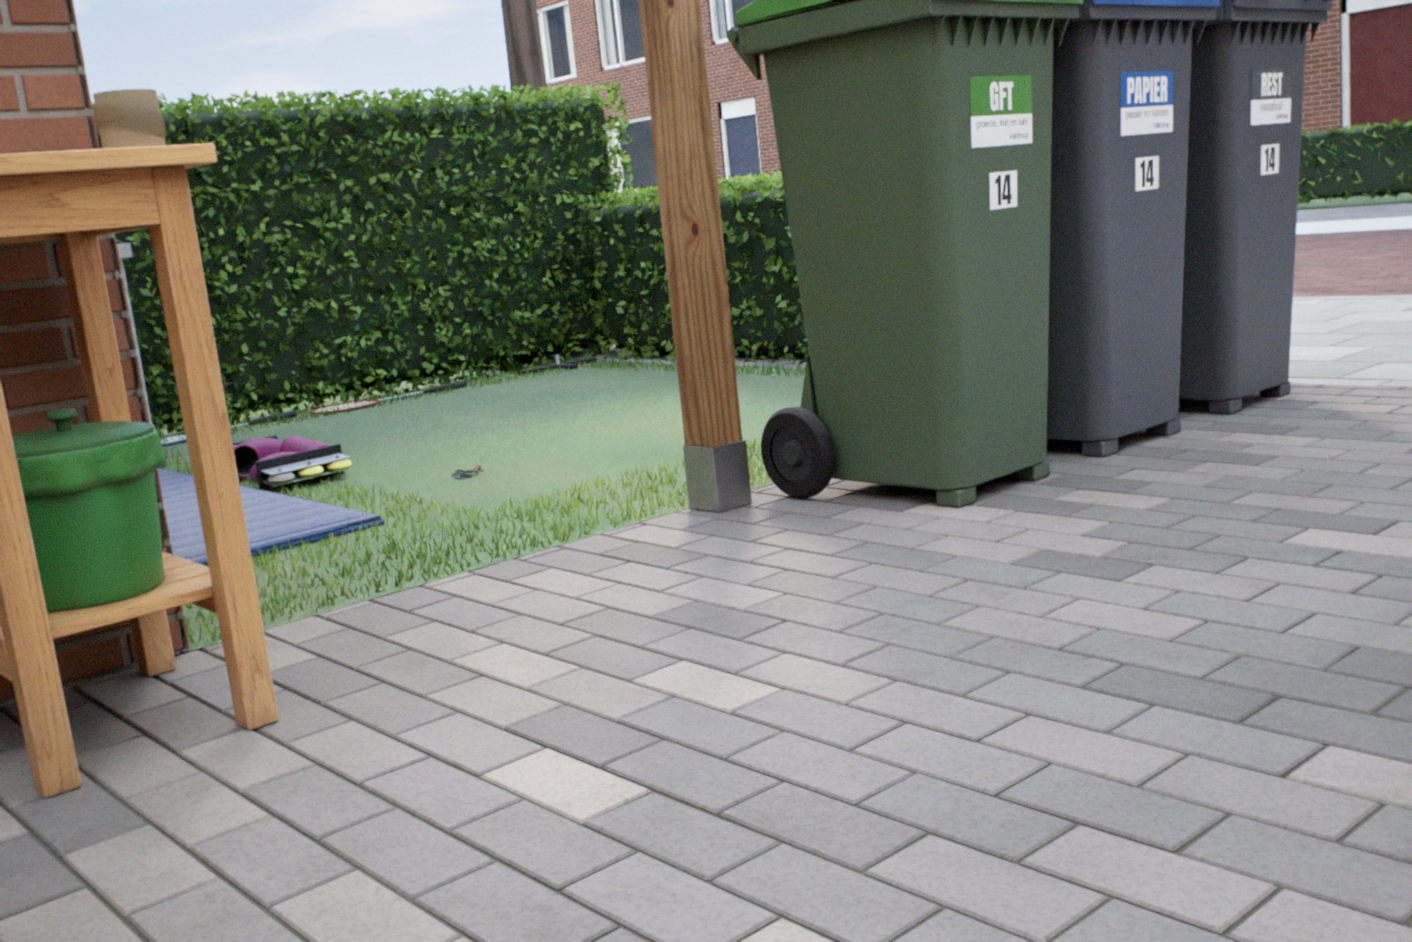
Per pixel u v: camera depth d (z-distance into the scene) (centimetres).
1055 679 177.2
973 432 273.2
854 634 203.5
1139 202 302.5
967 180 262.0
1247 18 317.7
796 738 166.6
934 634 199.7
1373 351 419.6
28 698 169.2
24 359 209.3
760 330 549.9
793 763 159.5
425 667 208.4
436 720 186.0
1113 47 288.8
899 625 205.4
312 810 160.0
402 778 166.8
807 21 266.5
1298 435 310.3
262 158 534.5
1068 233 298.7
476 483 353.5
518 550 276.3
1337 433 308.0
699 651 202.8
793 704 177.9
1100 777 148.6
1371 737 150.6
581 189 634.2
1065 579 219.7
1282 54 335.6
